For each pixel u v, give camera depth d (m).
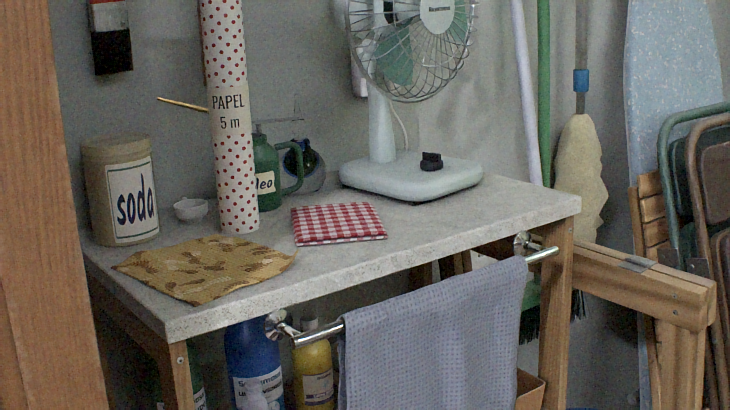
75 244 0.584
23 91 0.538
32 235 0.564
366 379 0.868
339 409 0.898
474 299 0.950
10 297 0.563
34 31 0.533
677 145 1.517
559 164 1.614
